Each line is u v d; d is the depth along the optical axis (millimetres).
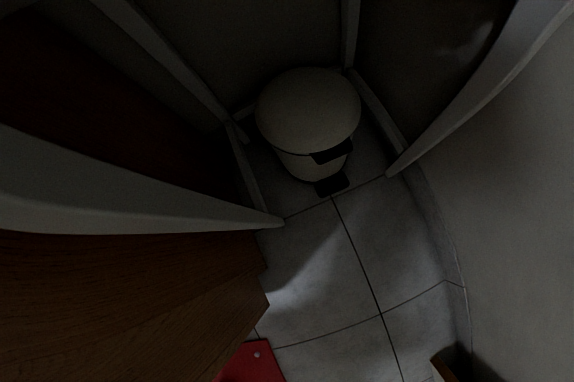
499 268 232
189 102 405
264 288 568
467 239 331
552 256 86
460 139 259
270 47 347
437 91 255
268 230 587
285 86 318
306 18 295
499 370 155
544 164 93
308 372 508
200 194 180
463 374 348
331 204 562
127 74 248
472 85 137
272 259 575
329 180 527
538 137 91
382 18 253
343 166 544
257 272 487
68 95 115
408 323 474
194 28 237
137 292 159
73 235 111
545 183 99
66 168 54
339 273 535
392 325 483
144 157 253
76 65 117
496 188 210
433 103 282
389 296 499
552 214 89
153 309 168
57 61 74
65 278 87
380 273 513
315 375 502
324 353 509
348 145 316
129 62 228
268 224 396
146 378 107
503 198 199
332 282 535
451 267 416
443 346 431
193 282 253
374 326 494
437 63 215
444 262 449
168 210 125
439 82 238
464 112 173
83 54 125
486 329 269
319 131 306
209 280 291
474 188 268
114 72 208
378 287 509
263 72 414
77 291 94
